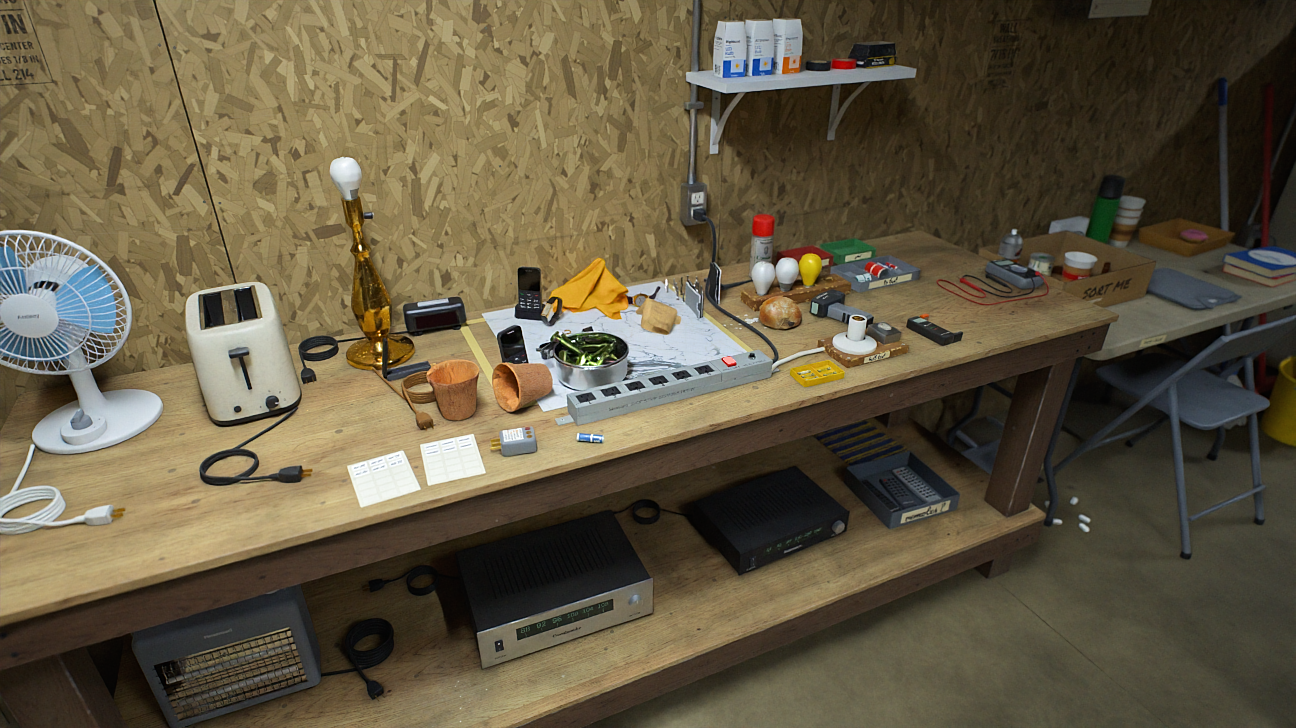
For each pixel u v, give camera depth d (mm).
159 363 1649
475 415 1467
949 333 1723
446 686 1683
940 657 2051
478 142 1727
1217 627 2140
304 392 1544
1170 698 1938
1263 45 2772
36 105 1365
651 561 2024
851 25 2004
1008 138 2433
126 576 1093
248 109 1507
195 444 1383
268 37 1468
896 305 1914
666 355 1678
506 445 1334
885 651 2069
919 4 2064
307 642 1611
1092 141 2610
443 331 1788
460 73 1645
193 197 1535
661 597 1912
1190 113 2768
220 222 1576
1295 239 3203
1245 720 1883
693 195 1975
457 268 1841
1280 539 2457
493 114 1714
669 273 2110
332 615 1862
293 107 1539
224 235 1590
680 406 1495
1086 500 2630
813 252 2219
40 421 1423
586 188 1890
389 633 1759
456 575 1980
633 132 1877
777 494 2138
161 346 1635
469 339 1750
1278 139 3082
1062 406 2361
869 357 1641
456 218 1784
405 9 1546
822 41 1988
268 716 1618
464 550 1884
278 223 1624
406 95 1619
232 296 1500
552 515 2188
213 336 1356
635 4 1739
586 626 1782
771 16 1895
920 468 2328
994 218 2573
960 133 2336
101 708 1256
